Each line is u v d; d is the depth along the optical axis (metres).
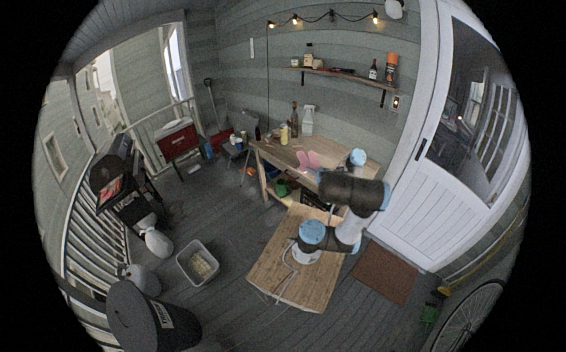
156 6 0.549
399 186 0.939
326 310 0.884
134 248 1.159
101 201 0.606
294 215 0.770
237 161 2.330
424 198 0.800
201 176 2.099
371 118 0.928
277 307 0.932
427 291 0.737
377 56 0.654
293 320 0.843
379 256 1.167
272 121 1.760
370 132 0.987
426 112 0.597
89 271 0.286
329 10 0.635
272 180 1.691
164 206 1.675
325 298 0.463
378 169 0.977
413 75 0.551
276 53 1.183
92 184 0.578
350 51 0.759
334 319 0.813
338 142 1.244
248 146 1.783
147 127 3.554
